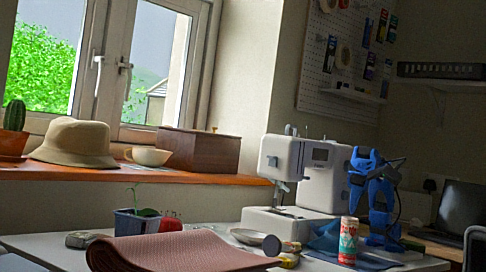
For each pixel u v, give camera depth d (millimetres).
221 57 2342
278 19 2176
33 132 1765
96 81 1932
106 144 1668
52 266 1044
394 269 1462
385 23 2614
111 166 1617
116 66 1969
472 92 2567
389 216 1610
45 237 1243
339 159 1756
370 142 2790
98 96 1878
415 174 2714
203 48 2328
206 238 1188
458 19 2688
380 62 2717
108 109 1957
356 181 1430
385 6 2764
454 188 2363
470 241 1361
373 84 2727
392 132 2810
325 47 2381
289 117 2253
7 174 1309
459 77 2354
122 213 1191
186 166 1915
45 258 1077
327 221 1664
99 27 1928
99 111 1928
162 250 1055
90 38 1906
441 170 2643
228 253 1151
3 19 1328
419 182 2698
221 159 2027
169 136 1981
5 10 1331
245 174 2172
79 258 1106
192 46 2293
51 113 1832
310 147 1647
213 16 2338
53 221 1462
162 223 1416
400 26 2859
